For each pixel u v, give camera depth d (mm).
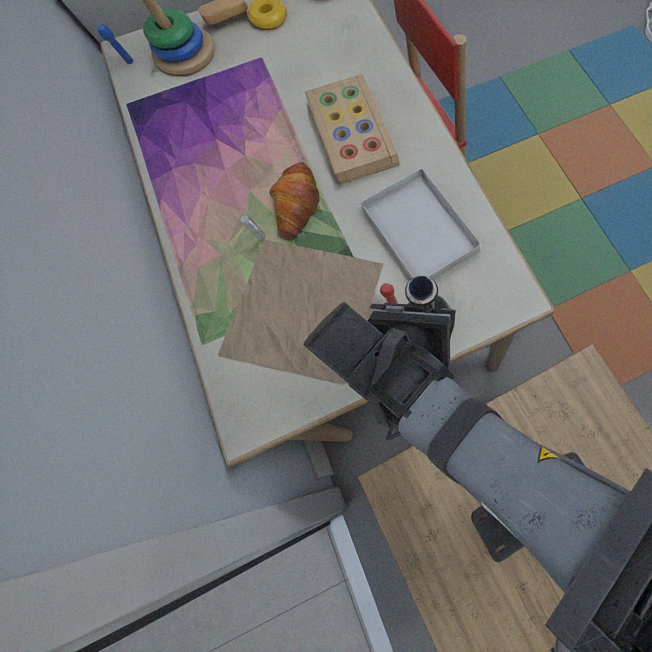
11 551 315
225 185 726
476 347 638
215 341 642
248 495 666
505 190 1333
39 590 310
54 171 566
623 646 202
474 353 1178
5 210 456
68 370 440
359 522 1048
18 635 285
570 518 209
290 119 769
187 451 569
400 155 743
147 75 805
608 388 637
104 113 785
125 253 641
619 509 194
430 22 804
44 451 375
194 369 681
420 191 718
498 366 1120
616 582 183
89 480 405
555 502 219
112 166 724
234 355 634
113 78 803
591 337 1183
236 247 689
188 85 795
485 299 659
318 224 701
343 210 710
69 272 507
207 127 764
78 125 678
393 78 797
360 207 711
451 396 299
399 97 783
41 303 446
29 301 432
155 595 403
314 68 806
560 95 1448
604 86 1458
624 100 1439
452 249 684
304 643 972
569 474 226
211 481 590
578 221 1297
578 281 1236
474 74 1486
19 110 554
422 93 785
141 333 589
